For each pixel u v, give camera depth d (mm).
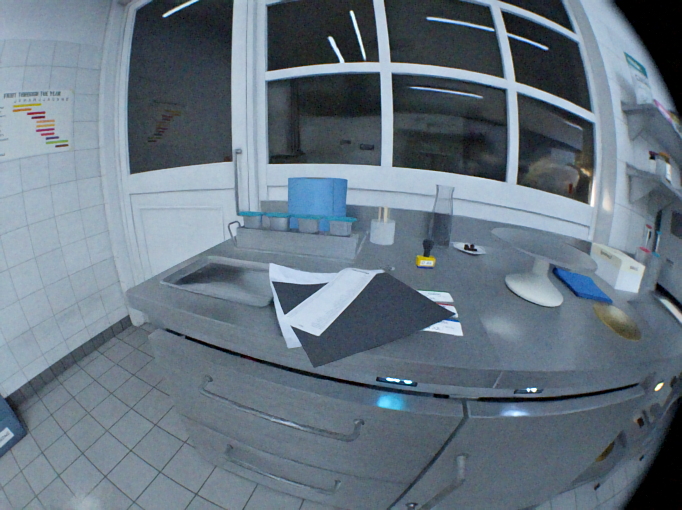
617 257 355
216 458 660
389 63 785
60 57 832
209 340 491
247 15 852
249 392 442
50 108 932
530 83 2359
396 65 779
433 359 296
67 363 1272
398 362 307
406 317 396
